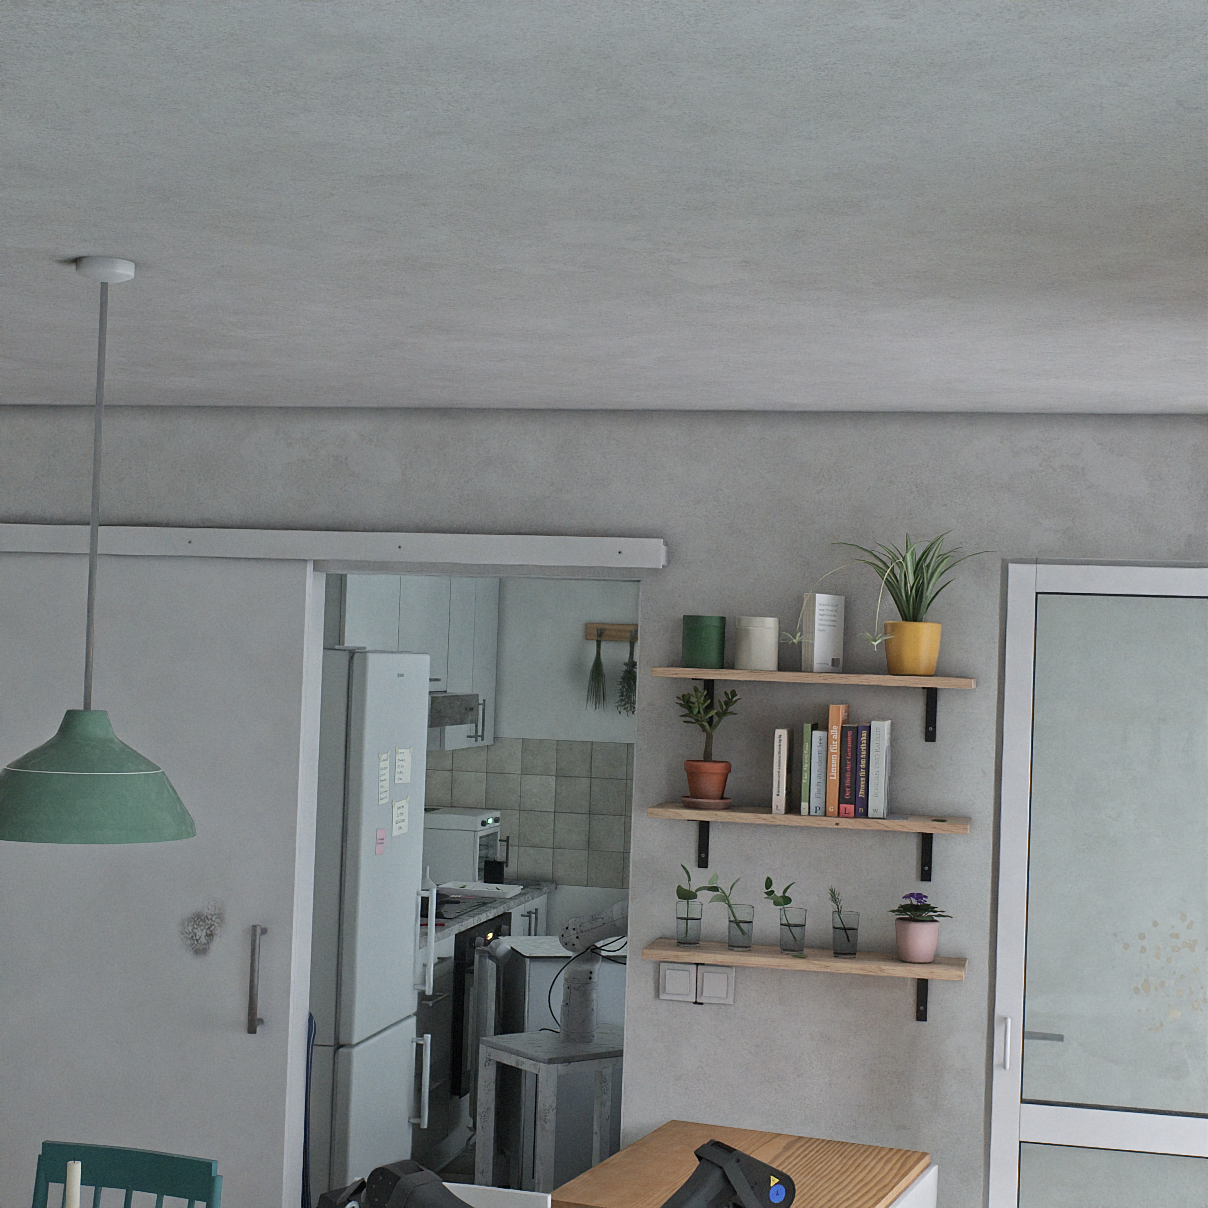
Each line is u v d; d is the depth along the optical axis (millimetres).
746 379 4184
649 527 4763
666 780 4735
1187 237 2672
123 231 2883
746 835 4689
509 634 8374
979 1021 4560
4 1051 5022
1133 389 4129
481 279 3158
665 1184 4093
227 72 2056
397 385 4480
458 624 7817
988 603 4584
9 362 4327
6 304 3562
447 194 2574
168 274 3211
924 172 2370
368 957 5987
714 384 4278
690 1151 4372
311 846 5023
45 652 5031
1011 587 4389
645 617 4758
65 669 5018
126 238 2933
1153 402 4316
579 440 4807
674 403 4625
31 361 4299
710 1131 4563
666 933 4724
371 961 6015
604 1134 5604
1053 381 4055
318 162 2427
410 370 4229
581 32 1881
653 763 4743
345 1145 5881
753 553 4706
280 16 1865
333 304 3440
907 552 4407
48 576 5036
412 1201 2431
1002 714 4426
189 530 4936
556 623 8332
